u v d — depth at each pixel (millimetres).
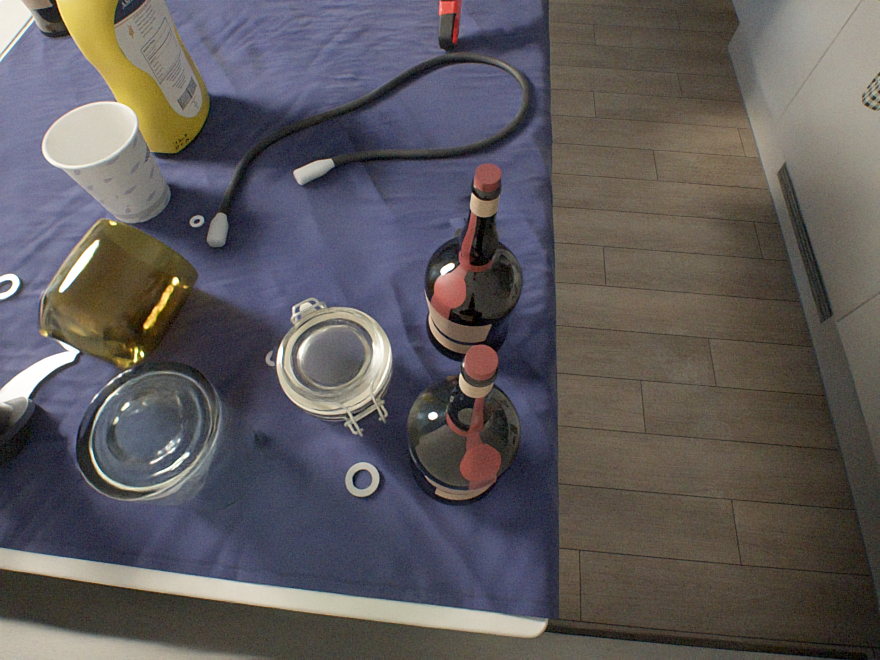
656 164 1455
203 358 371
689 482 1035
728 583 946
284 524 317
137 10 379
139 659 281
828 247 1072
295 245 419
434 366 366
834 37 1092
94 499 324
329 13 574
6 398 354
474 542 311
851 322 989
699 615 922
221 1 590
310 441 341
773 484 1030
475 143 461
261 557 308
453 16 501
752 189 1407
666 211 1372
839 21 1078
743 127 1525
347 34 555
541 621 291
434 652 462
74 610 435
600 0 1850
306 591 299
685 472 1045
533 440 338
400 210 435
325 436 343
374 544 311
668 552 974
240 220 432
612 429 1091
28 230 430
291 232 425
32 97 514
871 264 948
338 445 340
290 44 547
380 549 309
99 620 400
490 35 551
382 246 417
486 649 528
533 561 303
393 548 310
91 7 350
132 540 312
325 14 573
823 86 1121
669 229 1343
